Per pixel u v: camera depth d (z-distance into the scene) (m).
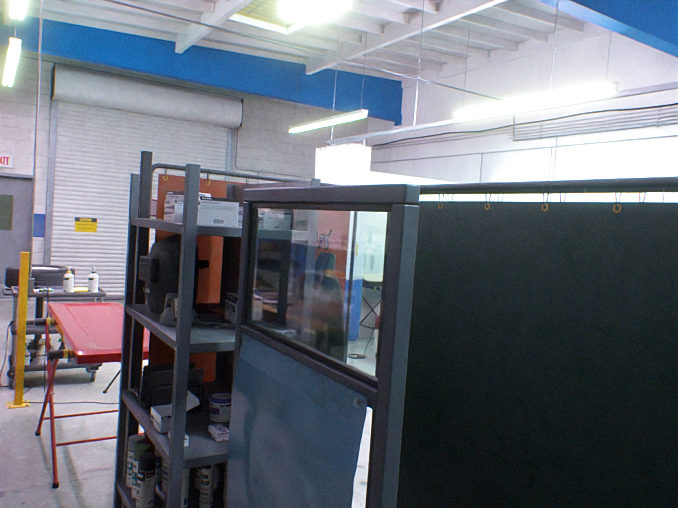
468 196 9.250
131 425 2.416
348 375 1.223
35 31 8.276
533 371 1.566
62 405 4.680
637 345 1.318
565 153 8.487
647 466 1.287
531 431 1.564
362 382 1.176
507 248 1.656
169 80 10.498
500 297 1.673
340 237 3.029
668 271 1.265
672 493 1.240
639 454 1.303
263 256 2.268
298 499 1.317
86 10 8.042
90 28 8.656
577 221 1.464
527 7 7.629
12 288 5.132
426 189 1.952
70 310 4.181
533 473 1.552
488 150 9.787
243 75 10.002
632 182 1.331
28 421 4.288
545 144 8.796
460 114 8.035
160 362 2.523
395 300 1.079
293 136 11.930
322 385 1.287
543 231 1.552
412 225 1.082
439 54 9.966
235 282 2.507
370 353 7.392
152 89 9.880
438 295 1.896
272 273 2.193
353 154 6.849
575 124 8.312
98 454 3.803
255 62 10.101
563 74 8.564
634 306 1.328
